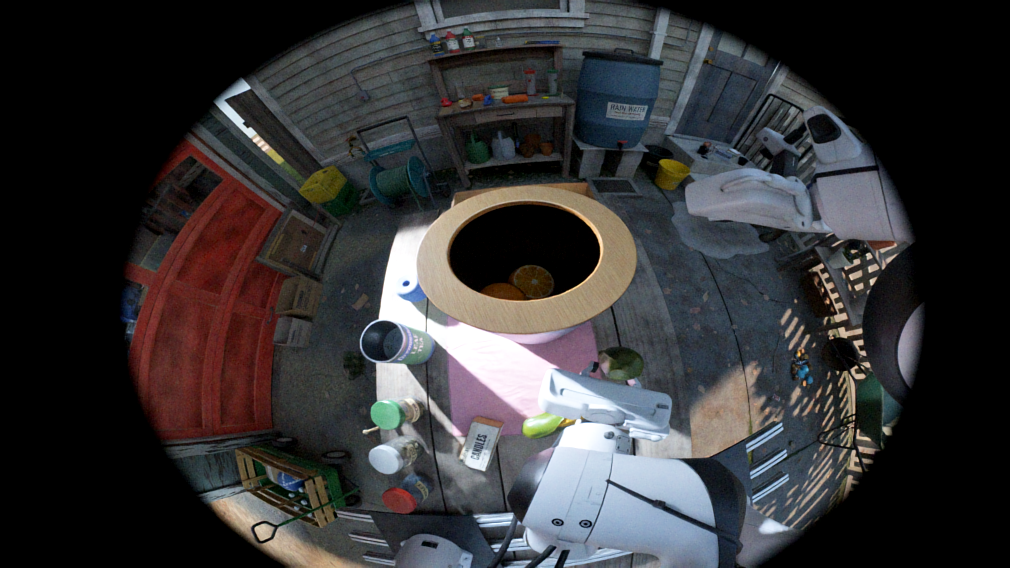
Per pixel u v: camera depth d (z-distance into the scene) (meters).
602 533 0.081
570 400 0.279
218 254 0.913
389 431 0.443
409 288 0.505
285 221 1.337
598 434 0.220
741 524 0.054
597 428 0.228
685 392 0.429
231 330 1.026
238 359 1.042
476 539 0.295
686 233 1.506
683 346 1.207
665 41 0.569
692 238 1.486
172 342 0.548
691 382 1.120
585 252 0.374
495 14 0.475
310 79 0.644
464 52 0.711
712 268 1.382
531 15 0.471
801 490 0.609
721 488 0.081
